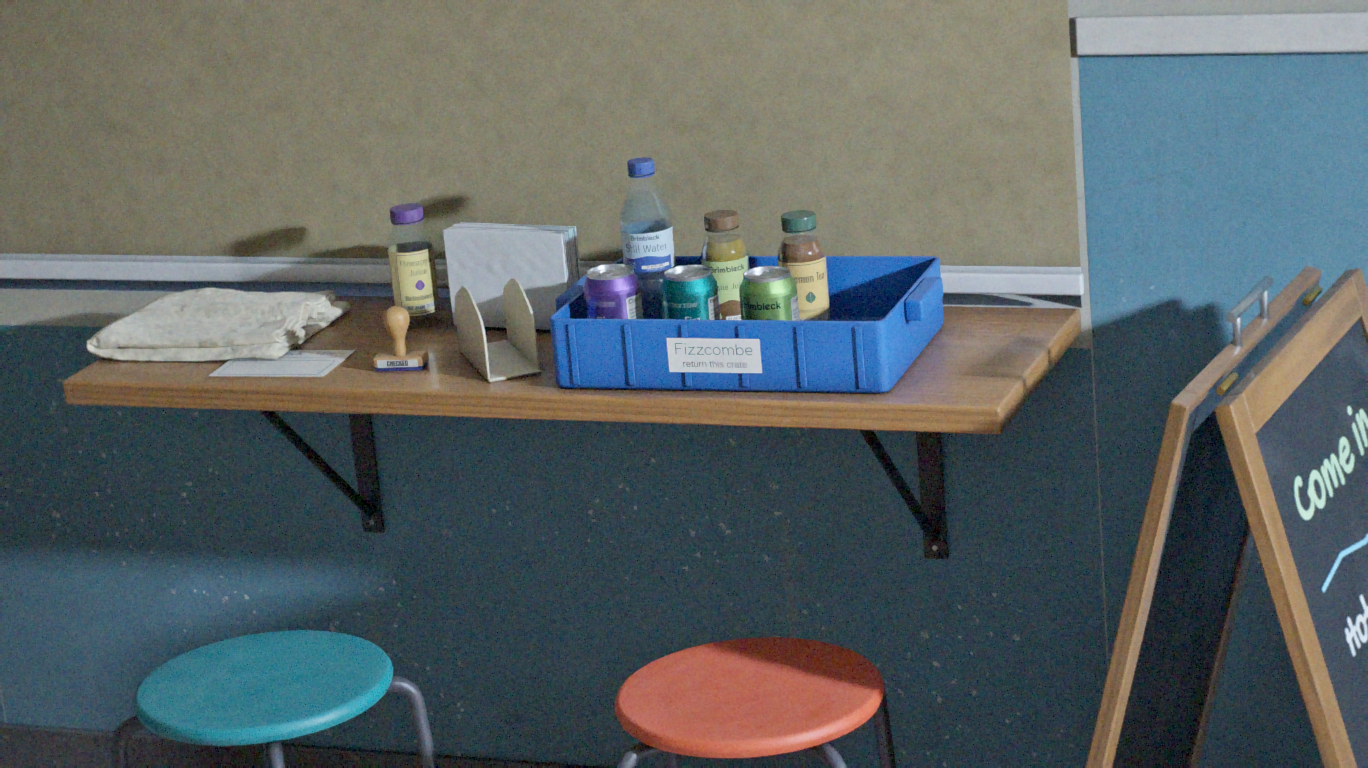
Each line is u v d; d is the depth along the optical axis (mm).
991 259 3738
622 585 4075
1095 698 3891
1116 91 3641
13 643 4449
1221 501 3429
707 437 3965
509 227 3828
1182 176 3645
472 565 4145
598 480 4039
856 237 3789
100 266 4162
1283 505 3159
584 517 4063
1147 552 3164
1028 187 3694
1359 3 3513
